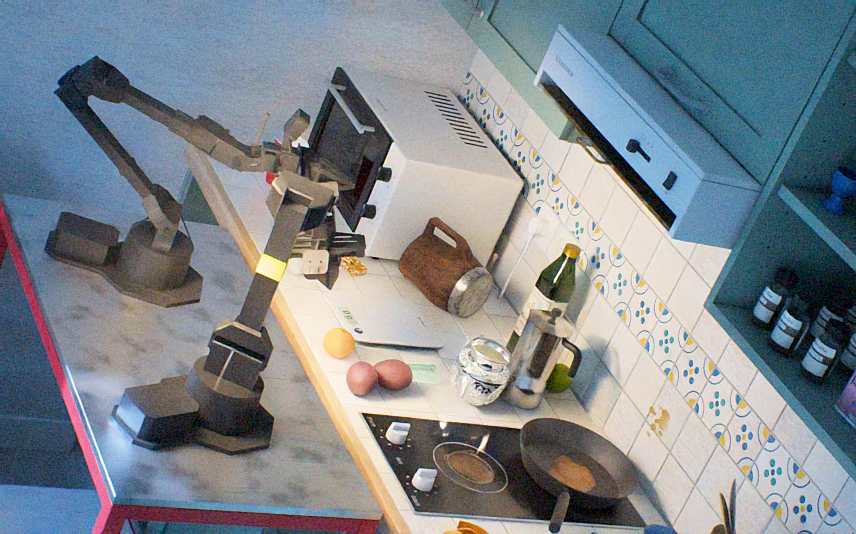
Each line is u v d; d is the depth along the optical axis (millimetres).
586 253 3625
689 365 3290
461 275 3610
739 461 3133
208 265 3415
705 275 3287
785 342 2673
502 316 3775
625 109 2838
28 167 3846
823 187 2716
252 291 2837
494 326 3718
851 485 2890
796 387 2601
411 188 3679
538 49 3305
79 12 3694
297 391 3135
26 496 3558
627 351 3460
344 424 3137
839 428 2534
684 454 3267
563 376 3522
